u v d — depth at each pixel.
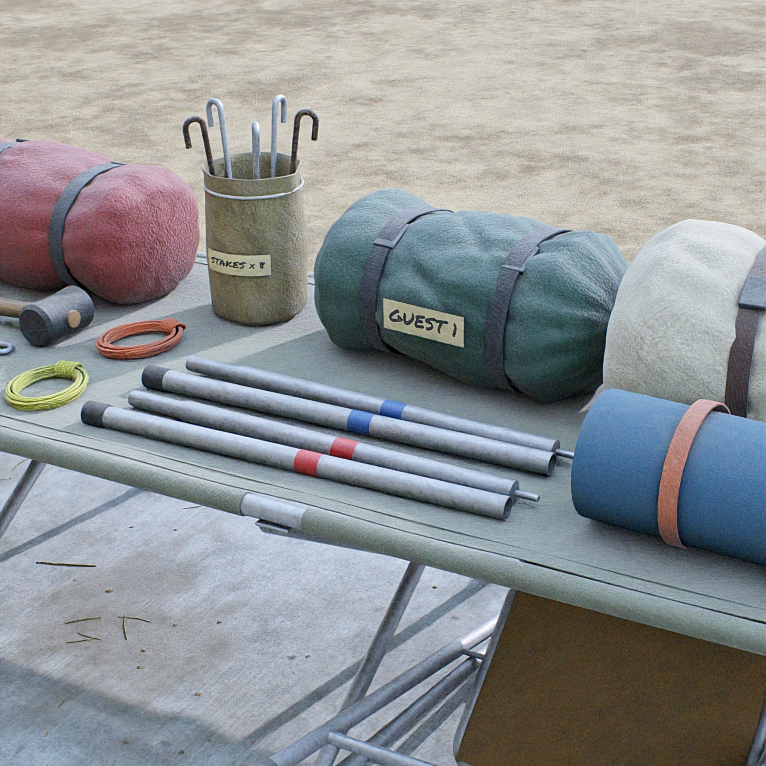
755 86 5.224
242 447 1.873
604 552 1.679
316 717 2.121
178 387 2.047
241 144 4.661
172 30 6.145
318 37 5.987
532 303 1.939
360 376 2.112
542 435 1.945
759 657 1.930
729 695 1.920
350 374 2.119
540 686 2.003
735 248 1.836
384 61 5.609
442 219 2.068
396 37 5.968
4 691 2.182
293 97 5.159
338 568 2.471
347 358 2.167
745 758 1.880
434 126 4.813
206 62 5.636
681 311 1.780
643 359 1.793
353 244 2.087
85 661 2.247
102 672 2.222
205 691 2.178
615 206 4.087
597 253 1.980
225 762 2.036
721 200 4.123
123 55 5.761
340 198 4.177
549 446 1.862
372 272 2.073
